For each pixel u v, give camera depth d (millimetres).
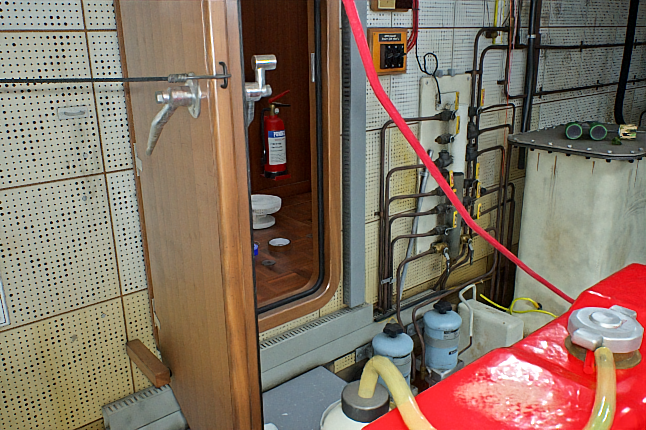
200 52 710
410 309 2001
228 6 711
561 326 560
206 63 698
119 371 1382
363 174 1710
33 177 1159
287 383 1666
